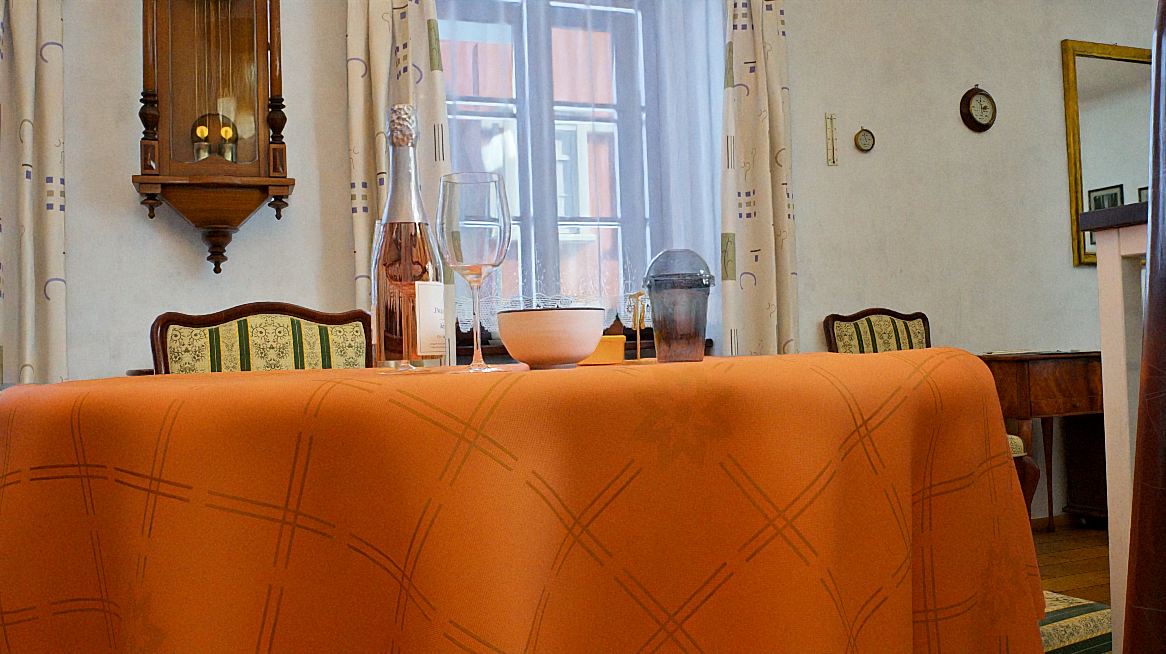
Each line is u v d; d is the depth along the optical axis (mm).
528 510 623
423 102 3088
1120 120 4198
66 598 742
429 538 608
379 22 2979
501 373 655
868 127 3760
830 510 670
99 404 703
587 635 658
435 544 606
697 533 673
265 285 2998
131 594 656
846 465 696
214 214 2831
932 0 3887
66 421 718
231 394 658
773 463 666
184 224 2925
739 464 669
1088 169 4125
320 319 2107
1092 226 1000
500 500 615
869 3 3783
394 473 624
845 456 695
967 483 808
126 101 2882
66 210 2818
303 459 643
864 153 3749
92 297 2833
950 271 3867
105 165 2857
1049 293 4037
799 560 652
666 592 672
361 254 2967
